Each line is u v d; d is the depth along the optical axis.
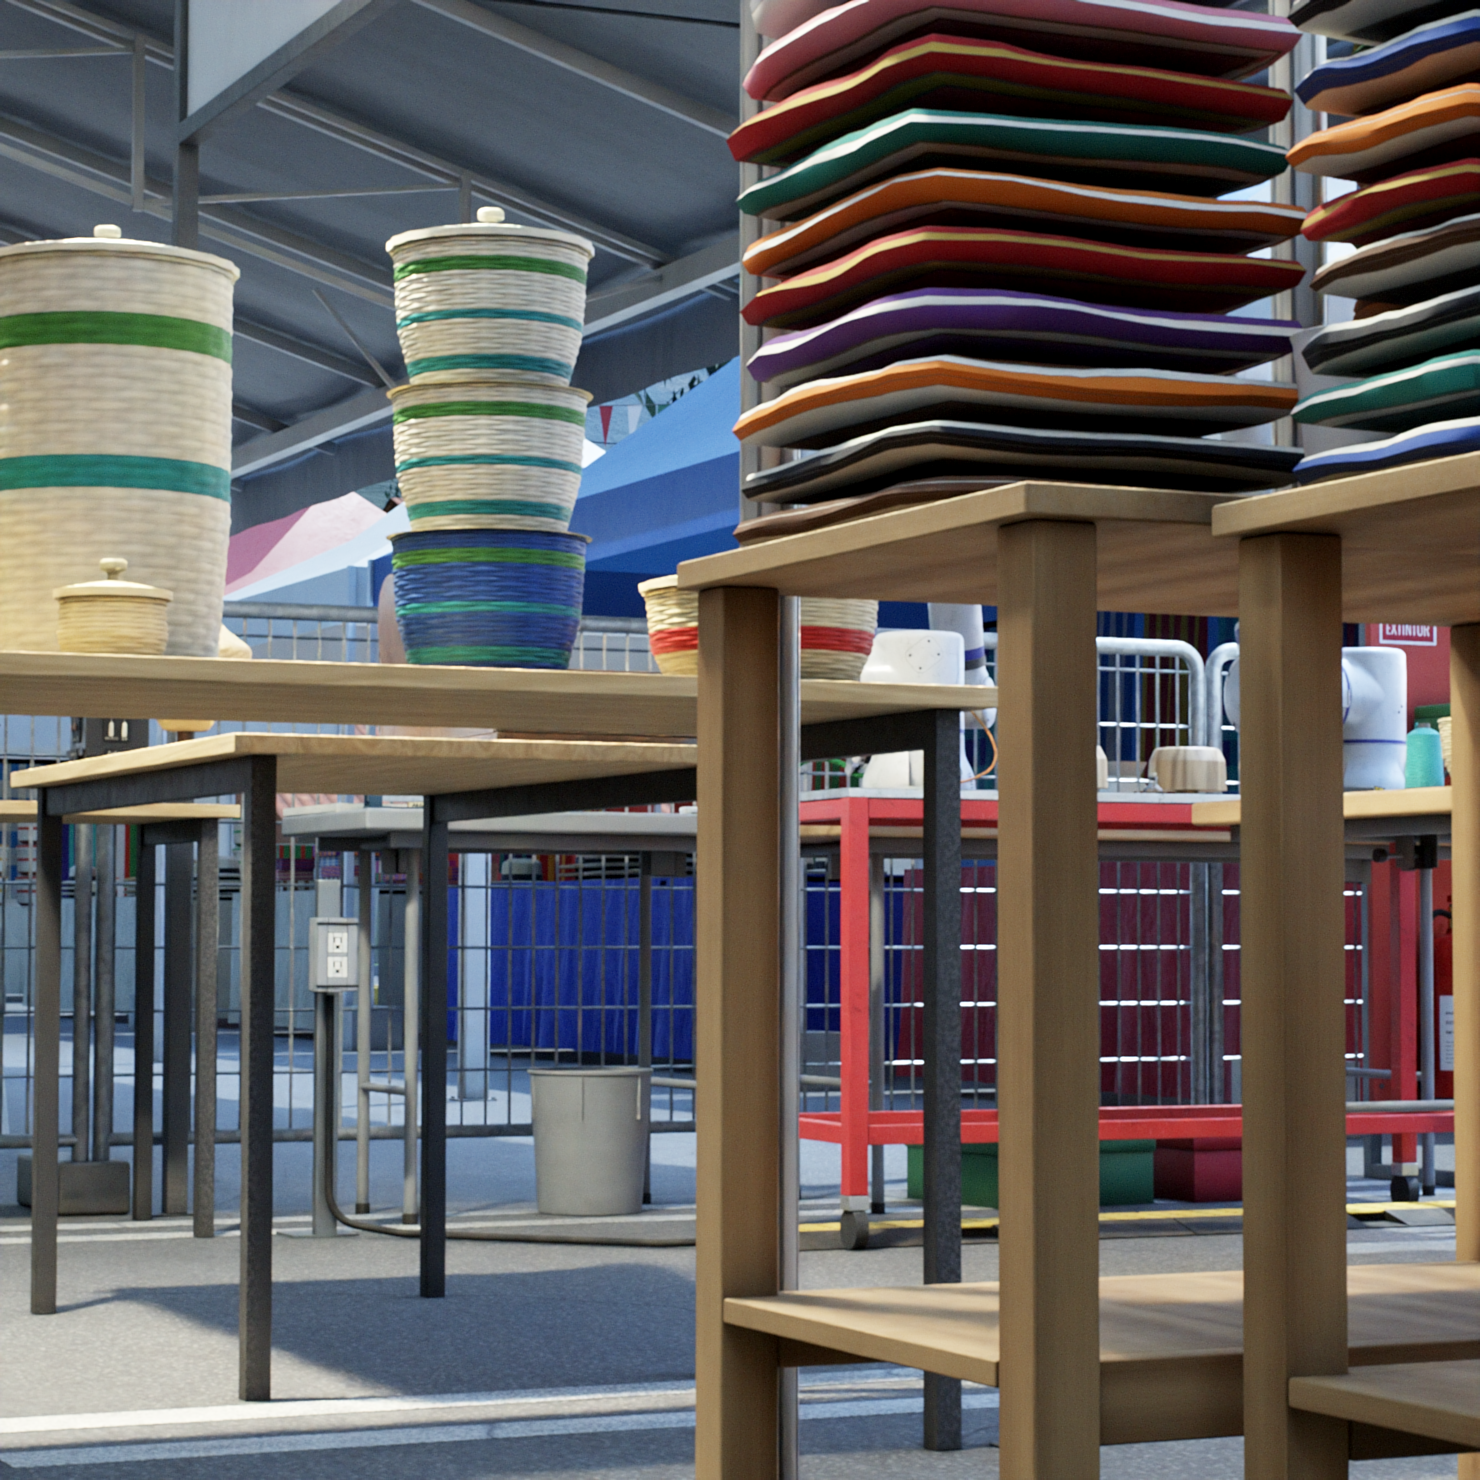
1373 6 1.783
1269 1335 1.796
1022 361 2.048
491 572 3.462
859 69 2.140
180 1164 6.553
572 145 9.241
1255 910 1.817
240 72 6.345
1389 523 1.775
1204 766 7.283
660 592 3.655
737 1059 2.179
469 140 9.463
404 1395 3.998
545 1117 6.603
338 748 3.988
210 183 10.502
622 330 10.812
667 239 9.843
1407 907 6.761
